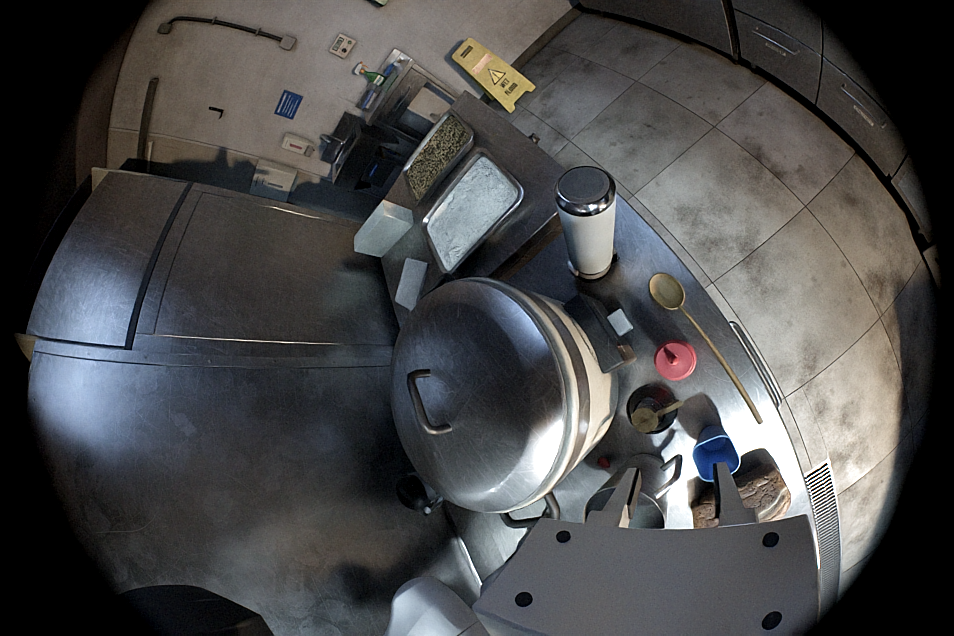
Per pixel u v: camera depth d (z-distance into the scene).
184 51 0.639
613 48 1.246
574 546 0.084
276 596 0.273
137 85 0.555
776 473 0.231
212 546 0.260
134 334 0.366
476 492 0.342
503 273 0.701
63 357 0.167
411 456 0.454
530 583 0.072
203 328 0.515
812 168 0.595
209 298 0.561
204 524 0.276
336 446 0.558
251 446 0.431
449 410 0.370
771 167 0.746
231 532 0.303
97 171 0.325
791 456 0.247
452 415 0.366
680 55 0.956
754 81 0.698
